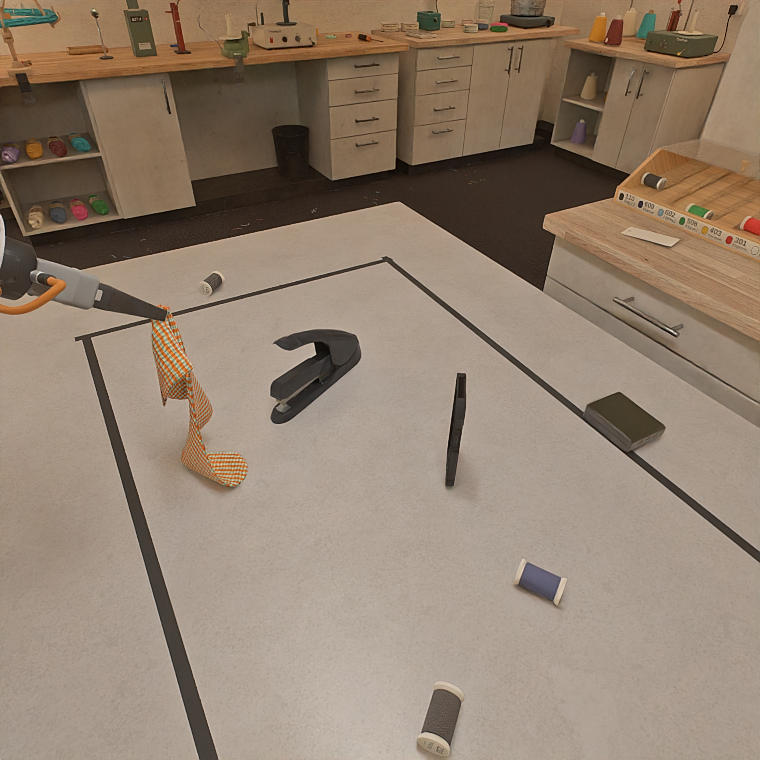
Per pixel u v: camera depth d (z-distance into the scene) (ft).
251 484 2.484
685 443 2.708
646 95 11.703
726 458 2.632
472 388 3.021
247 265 4.108
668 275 3.693
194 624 1.981
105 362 3.174
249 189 11.690
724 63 11.671
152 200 10.494
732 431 2.776
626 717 1.758
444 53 11.794
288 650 1.913
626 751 1.685
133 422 2.790
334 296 3.770
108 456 2.609
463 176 13.286
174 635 1.949
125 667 1.864
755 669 1.876
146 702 1.780
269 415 2.839
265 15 11.367
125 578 2.119
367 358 3.225
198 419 2.465
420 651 1.914
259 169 12.674
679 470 2.571
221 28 11.108
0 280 1.538
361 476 2.526
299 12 11.650
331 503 2.406
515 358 3.236
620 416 2.719
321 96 11.331
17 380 3.041
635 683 1.838
